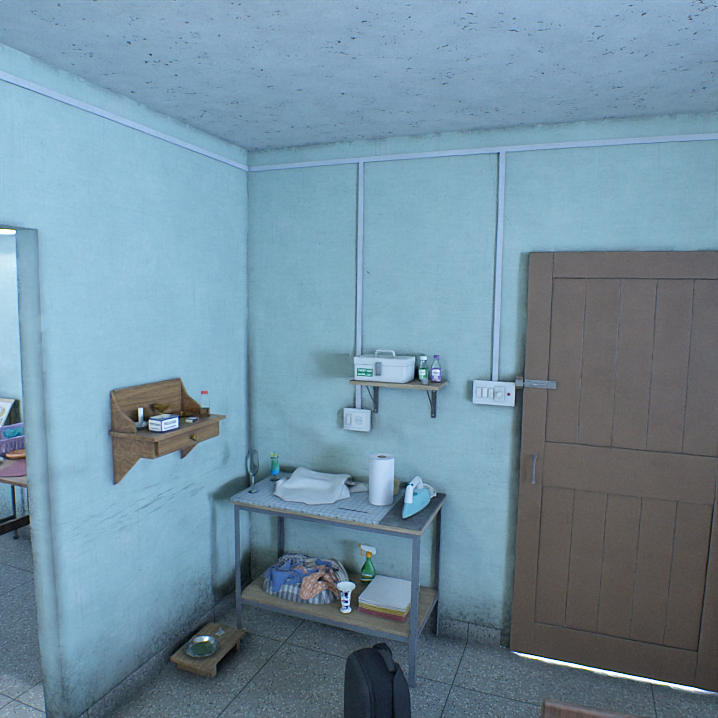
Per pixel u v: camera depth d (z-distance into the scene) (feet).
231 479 10.686
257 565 11.428
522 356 9.158
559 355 8.833
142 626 8.562
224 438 10.411
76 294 7.153
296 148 10.256
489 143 9.030
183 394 9.117
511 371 9.244
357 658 7.334
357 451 10.380
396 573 10.327
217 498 10.286
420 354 9.778
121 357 7.938
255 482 11.252
